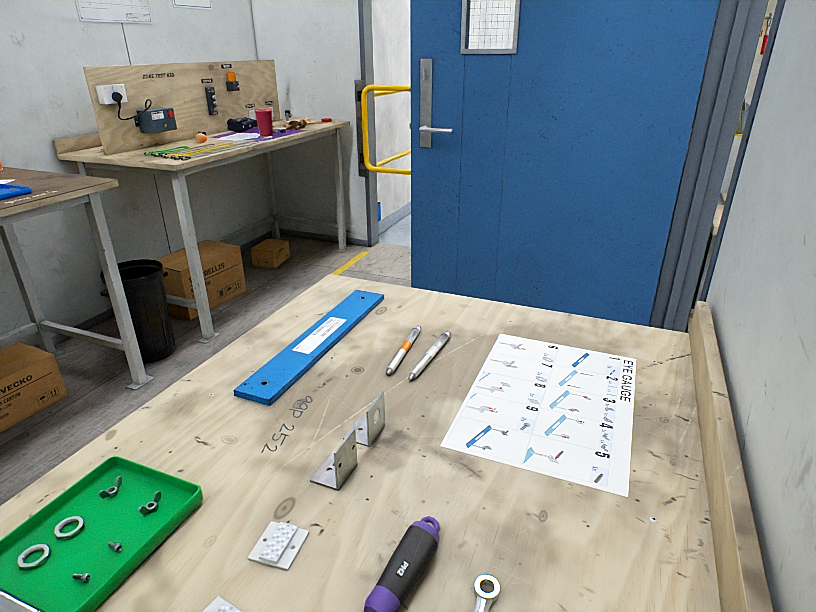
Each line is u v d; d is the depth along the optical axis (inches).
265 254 134.30
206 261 110.63
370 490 22.53
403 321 36.35
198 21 119.74
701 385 27.40
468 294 85.32
